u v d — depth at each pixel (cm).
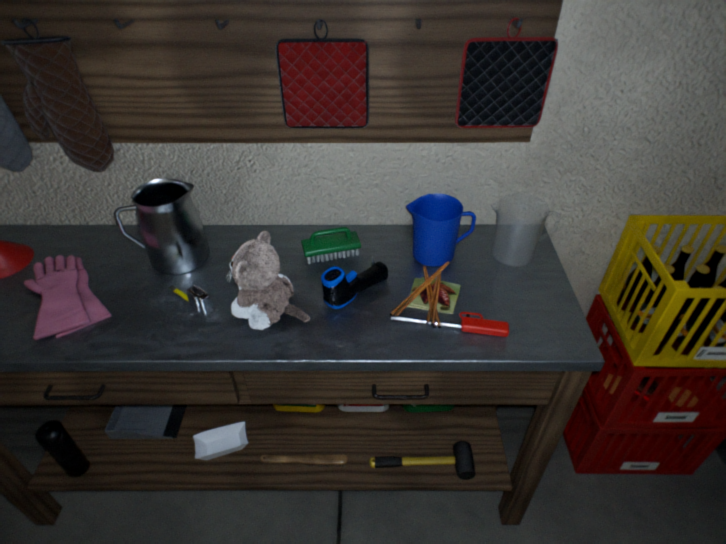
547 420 122.9
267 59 111.5
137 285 124.6
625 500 170.1
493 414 169.2
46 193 137.8
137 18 106.2
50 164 131.8
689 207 139.7
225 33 108.0
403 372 111.9
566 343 109.9
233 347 109.5
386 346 109.5
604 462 178.8
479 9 104.6
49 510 162.7
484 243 136.4
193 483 152.1
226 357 107.5
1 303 120.2
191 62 112.0
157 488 152.2
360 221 143.4
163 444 161.7
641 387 165.2
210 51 110.4
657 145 127.3
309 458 153.9
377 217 142.4
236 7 104.6
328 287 112.3
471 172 132.6
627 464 171.0
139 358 107.4
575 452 181.7
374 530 163.1
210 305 115.7
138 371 112.0
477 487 151.0
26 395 118.2
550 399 119.0
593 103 120.1
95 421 168.2
